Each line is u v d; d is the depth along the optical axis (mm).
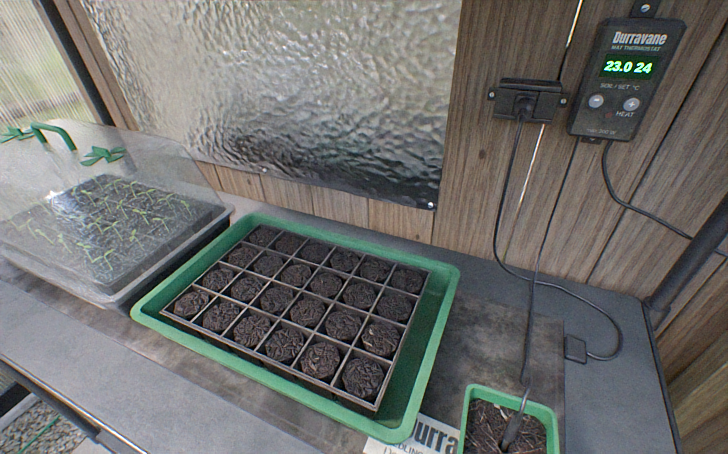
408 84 519
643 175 467
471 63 469
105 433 988
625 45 365
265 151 726
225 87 672
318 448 369
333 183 700
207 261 551
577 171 492
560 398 402
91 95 790
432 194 614
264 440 380
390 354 405
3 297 566
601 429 377
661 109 411
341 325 431
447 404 401
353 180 670
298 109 628
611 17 383
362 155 626
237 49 611
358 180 663
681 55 377
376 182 647
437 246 684
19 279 594
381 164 619
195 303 468
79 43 786
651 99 385
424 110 532
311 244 561
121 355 471
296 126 652
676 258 504
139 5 645
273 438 381
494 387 415
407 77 513
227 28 595
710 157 418
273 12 541
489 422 326
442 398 407
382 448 367
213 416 402
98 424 404
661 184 457
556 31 410
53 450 1103
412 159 589
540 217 556
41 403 1226
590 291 533
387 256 536
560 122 465
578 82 430
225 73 653
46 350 482
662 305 495
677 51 376
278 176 752
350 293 472
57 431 1148
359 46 515
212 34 613
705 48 366
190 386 433
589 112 413
